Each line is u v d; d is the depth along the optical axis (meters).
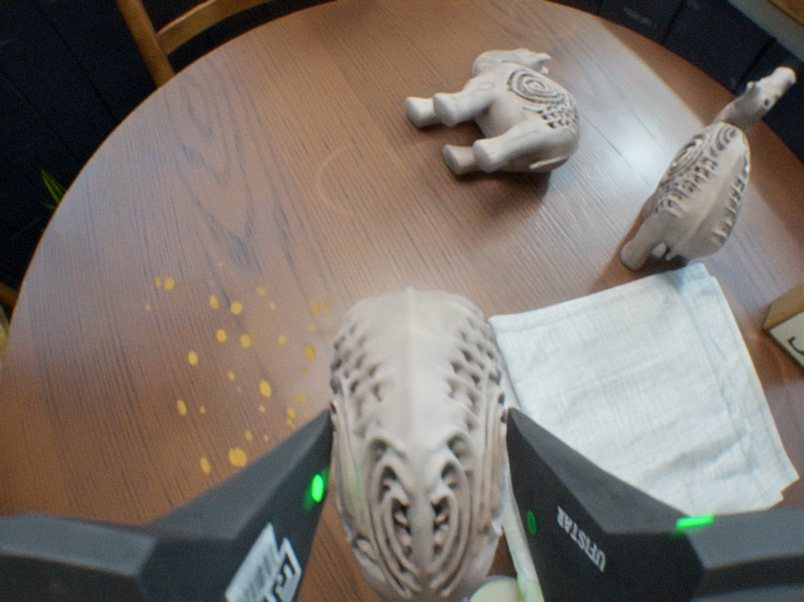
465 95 0.292
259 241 0.310
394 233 0.311
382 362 0.112
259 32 0.396
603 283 0.297
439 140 0.341
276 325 0.287
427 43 0.385
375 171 0.330
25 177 0.766
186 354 0.280
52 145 0.747
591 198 0.322
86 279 0.300
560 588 0.081
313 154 0.337
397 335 0.115
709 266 0.302
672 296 0.277
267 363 0.278
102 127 0.788
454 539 0.103
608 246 0.308
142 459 0.255
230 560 0.065
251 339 0.284
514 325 0.267
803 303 0.239
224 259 0.305
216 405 0.269
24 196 0.796
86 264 0.305
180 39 0.631
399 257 0.304
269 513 0.080
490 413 0.117
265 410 0.268
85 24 0.599
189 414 0.266
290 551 0.088
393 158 0.334
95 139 0.800
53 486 0.245
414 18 0.400
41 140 0.722
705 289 0.288
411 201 0.320
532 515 0.097
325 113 0.352
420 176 0.328
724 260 0.304
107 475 0.250
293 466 0.092
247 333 0.286
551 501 0.087
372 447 0.103
